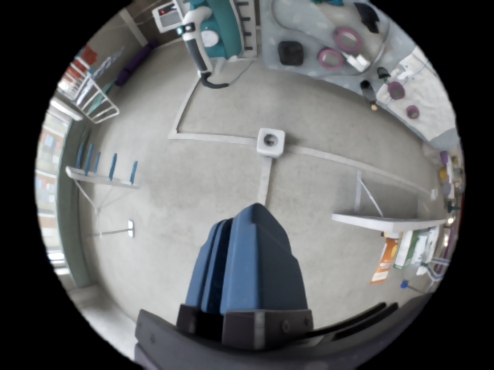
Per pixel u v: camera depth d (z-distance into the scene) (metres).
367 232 0.336
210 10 0.083
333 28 0.105
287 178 0.384
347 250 0.336
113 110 0.531
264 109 0.420
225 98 0.438
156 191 0.407
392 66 0.096
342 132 0.391
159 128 0.444
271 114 0.415
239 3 0.092
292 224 0.365
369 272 0.306
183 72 0.491
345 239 0.343
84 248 0.358
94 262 0.385
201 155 0.411
